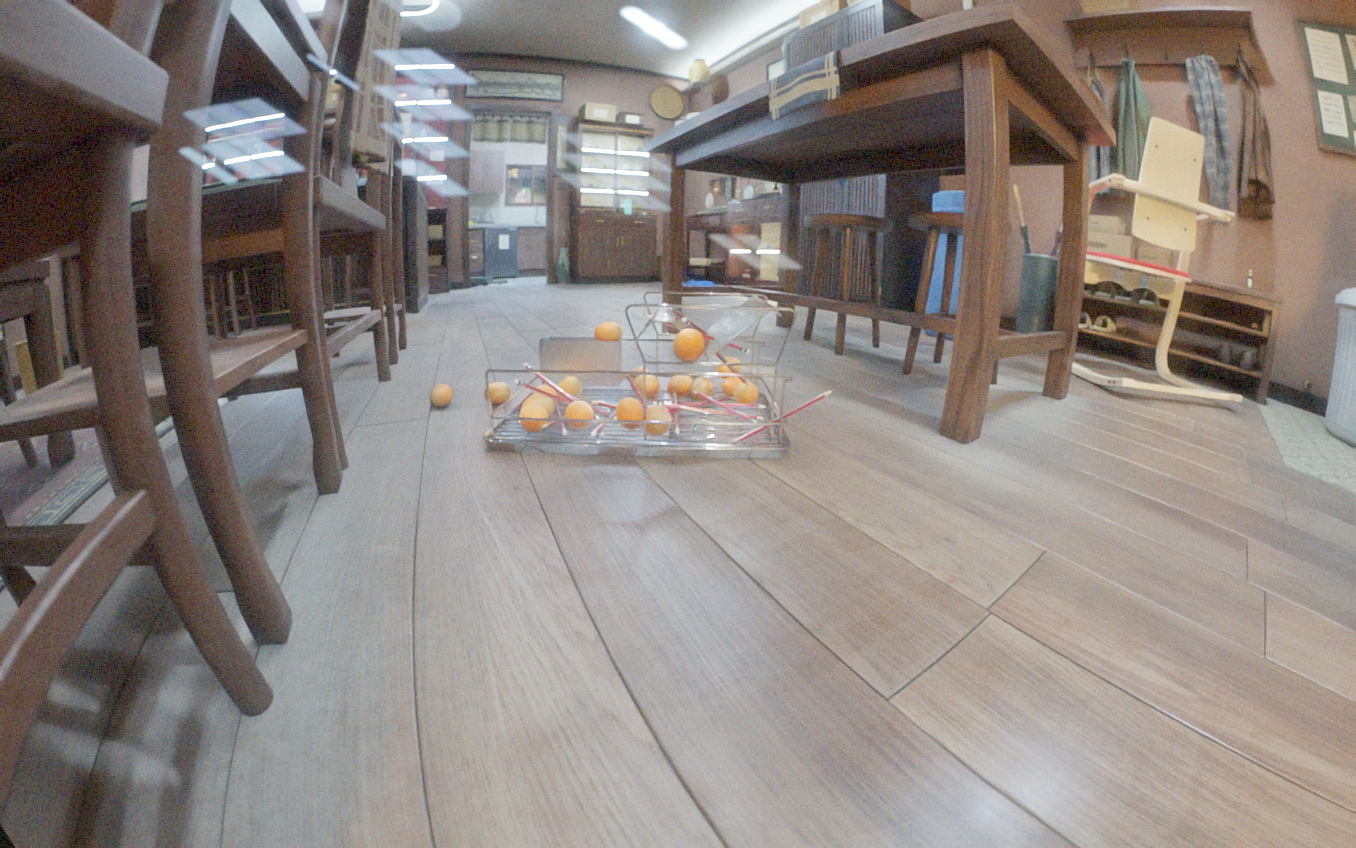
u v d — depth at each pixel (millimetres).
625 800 194
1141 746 160
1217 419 819
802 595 382
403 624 305
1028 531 454
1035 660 271
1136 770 145
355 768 170
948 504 530
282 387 481
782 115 936
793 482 599
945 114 936
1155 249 1397
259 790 121
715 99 4859
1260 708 121
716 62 4676
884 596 374
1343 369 528
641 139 5209
